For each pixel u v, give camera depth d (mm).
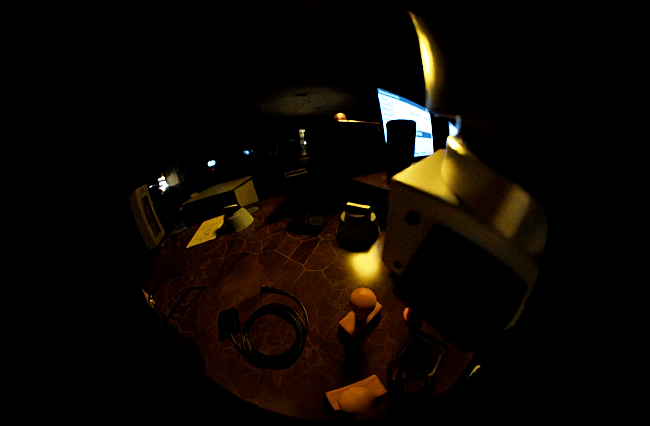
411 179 50
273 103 3617
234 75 1420
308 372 99
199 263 260
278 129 6309
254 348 118
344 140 566
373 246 298
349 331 138
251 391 53
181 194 3087
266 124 5892
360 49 1402
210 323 134
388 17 520
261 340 133
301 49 1292
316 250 303
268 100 3251
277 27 643
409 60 1533
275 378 85
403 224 60
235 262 274
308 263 270
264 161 2320
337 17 623
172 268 222
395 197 56
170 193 2751
